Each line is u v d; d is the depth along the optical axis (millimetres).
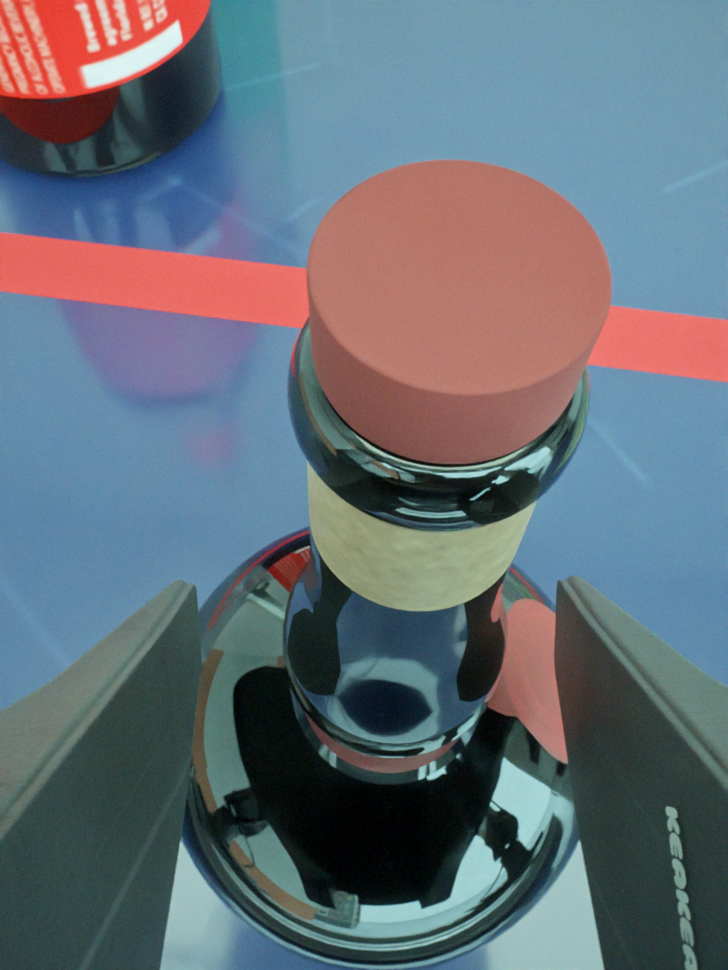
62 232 245
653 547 203
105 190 253
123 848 72
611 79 276
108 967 69
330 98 271
